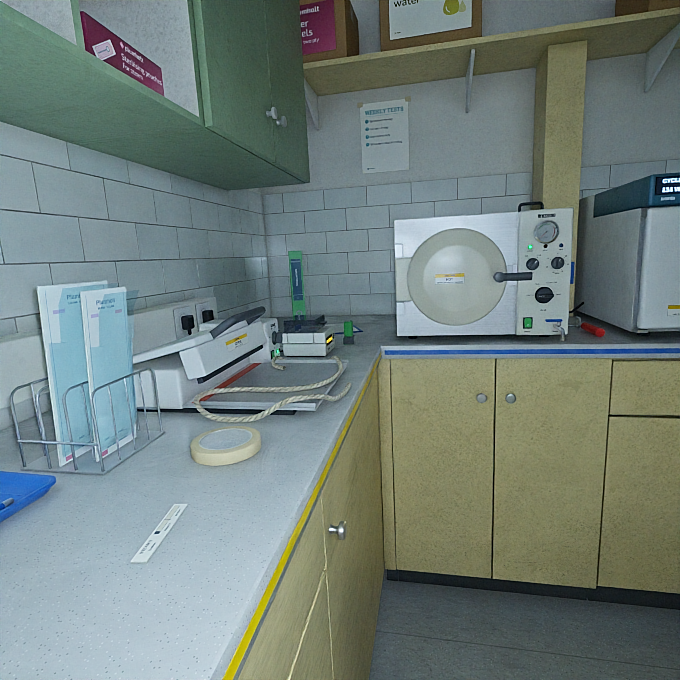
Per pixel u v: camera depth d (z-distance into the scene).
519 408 1.336
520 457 1.365
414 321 1.413
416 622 1.434
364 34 1.868
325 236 2.062
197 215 1.498
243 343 0.992
